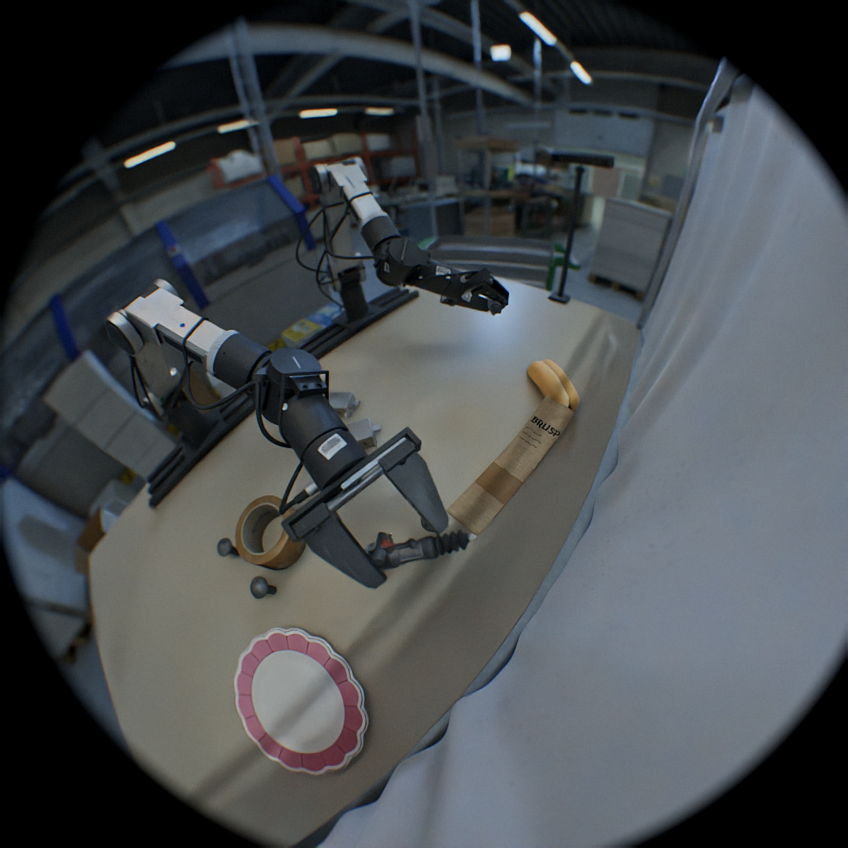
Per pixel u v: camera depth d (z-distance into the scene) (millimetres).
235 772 106
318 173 307
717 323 166
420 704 206
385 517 364
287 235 1641
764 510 55
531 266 1115
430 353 595
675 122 2822
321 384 242
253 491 396
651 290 552
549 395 448
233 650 228
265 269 1653
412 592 297
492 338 619
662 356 337
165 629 222
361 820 86
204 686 182
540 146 5711
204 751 113
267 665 218
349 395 486
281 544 291
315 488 216
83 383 664
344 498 215
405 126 7258
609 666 78
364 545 338
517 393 499
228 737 140
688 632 56
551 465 397
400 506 374
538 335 621
